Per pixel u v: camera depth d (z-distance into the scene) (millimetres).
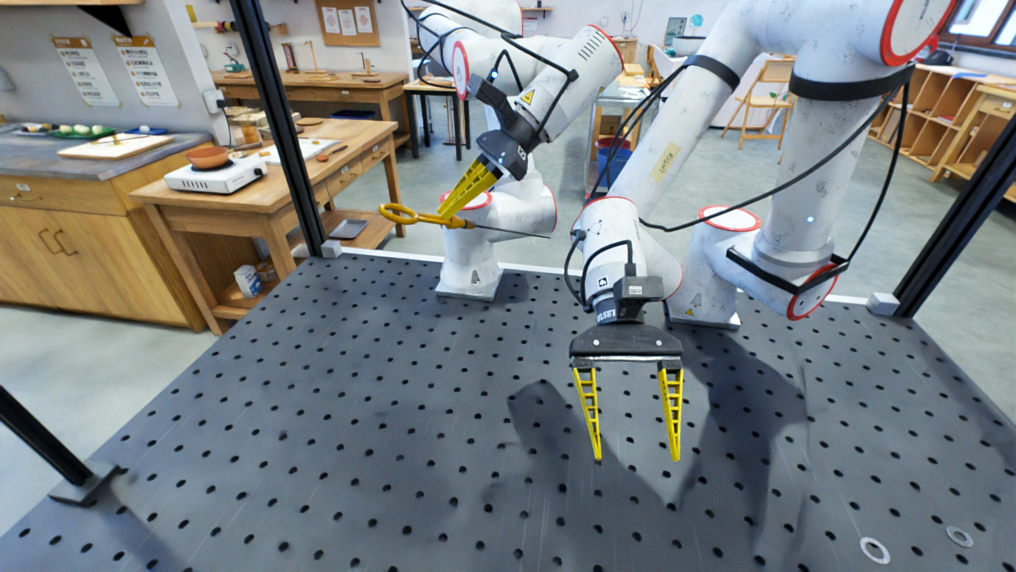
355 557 539
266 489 613
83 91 2091
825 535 558
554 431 693
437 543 552
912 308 915
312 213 1087
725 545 549
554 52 577
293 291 1023
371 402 743
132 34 1881
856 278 2538
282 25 4217
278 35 4324
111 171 1666
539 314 946
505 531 564
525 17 6904
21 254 2014
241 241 2377
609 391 762
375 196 3601
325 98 4014
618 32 6791
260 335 891
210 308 2028
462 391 763
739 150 4609
